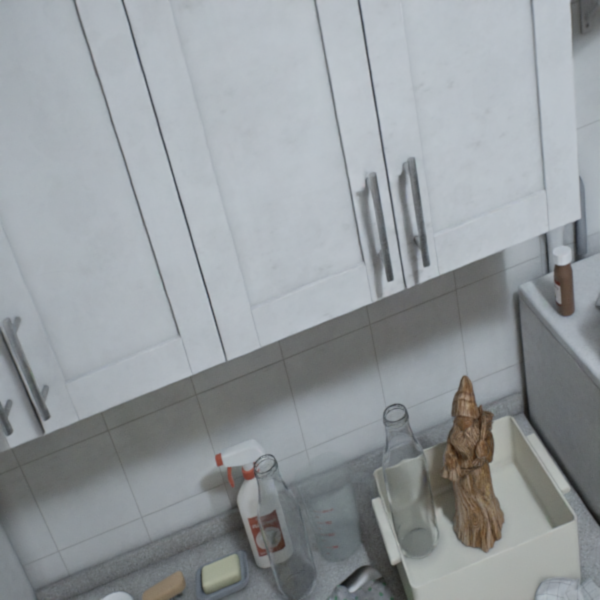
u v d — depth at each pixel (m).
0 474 1.423
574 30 1.295
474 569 1.152
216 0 0.867
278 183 0.965
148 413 1.431
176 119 0.902
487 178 1.017
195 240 0.965
